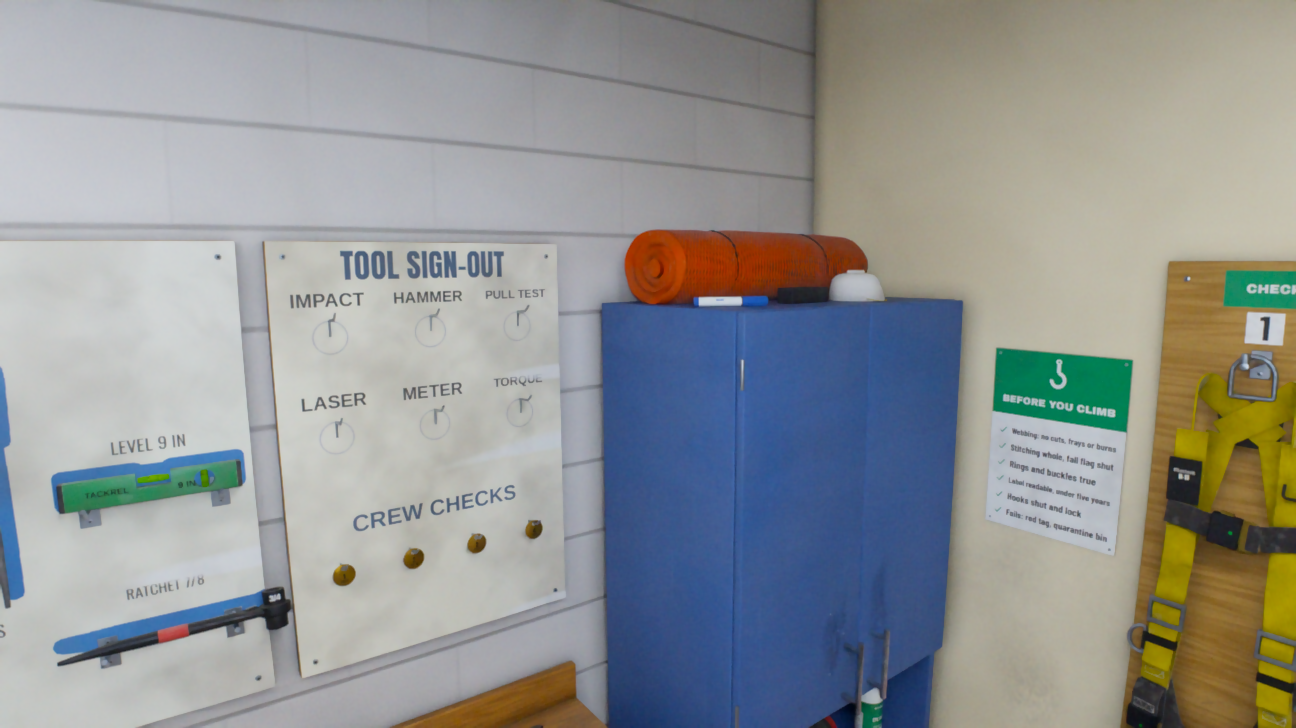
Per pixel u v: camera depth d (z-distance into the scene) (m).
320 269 1.098
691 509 1.228
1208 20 1.079
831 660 1.310
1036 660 1.405
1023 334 1.382
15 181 0.875
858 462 1.295
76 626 0.945
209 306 1.011
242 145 1.032
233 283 1.027
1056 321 1.327
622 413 1.387
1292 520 0.982
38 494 0.907
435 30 1.186
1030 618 1.411
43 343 0.896
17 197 0.878
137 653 0.993
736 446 1.121
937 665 1.601
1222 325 1.090
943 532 1.508
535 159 1.323
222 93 1.009
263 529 1.103
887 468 1.353
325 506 1.138
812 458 1.214
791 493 1.190
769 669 1.204
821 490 1.238
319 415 1.119
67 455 0.923
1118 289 1.232
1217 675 1.125
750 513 1.134
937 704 1.607
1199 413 1.127
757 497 1.140
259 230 1.058
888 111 1.593
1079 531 1.317
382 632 1.215
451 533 1.275
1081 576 1.321
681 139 1.524
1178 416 1.153
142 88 0.949
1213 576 1.123
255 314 1.067
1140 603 1.220
